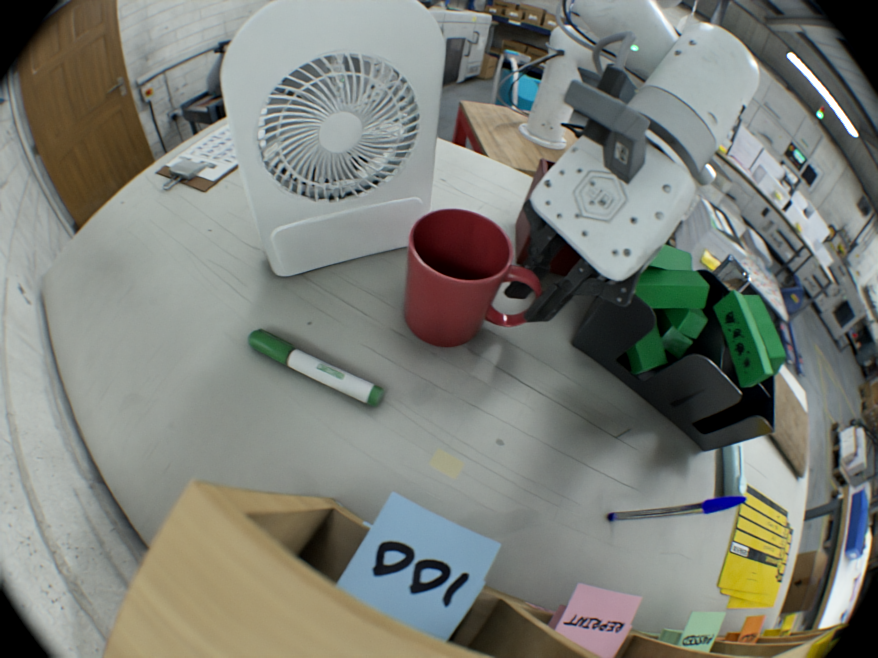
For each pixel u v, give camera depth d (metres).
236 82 0.141
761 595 0.155
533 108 0.613
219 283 0.300
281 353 0.255
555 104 0.561
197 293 0.290
